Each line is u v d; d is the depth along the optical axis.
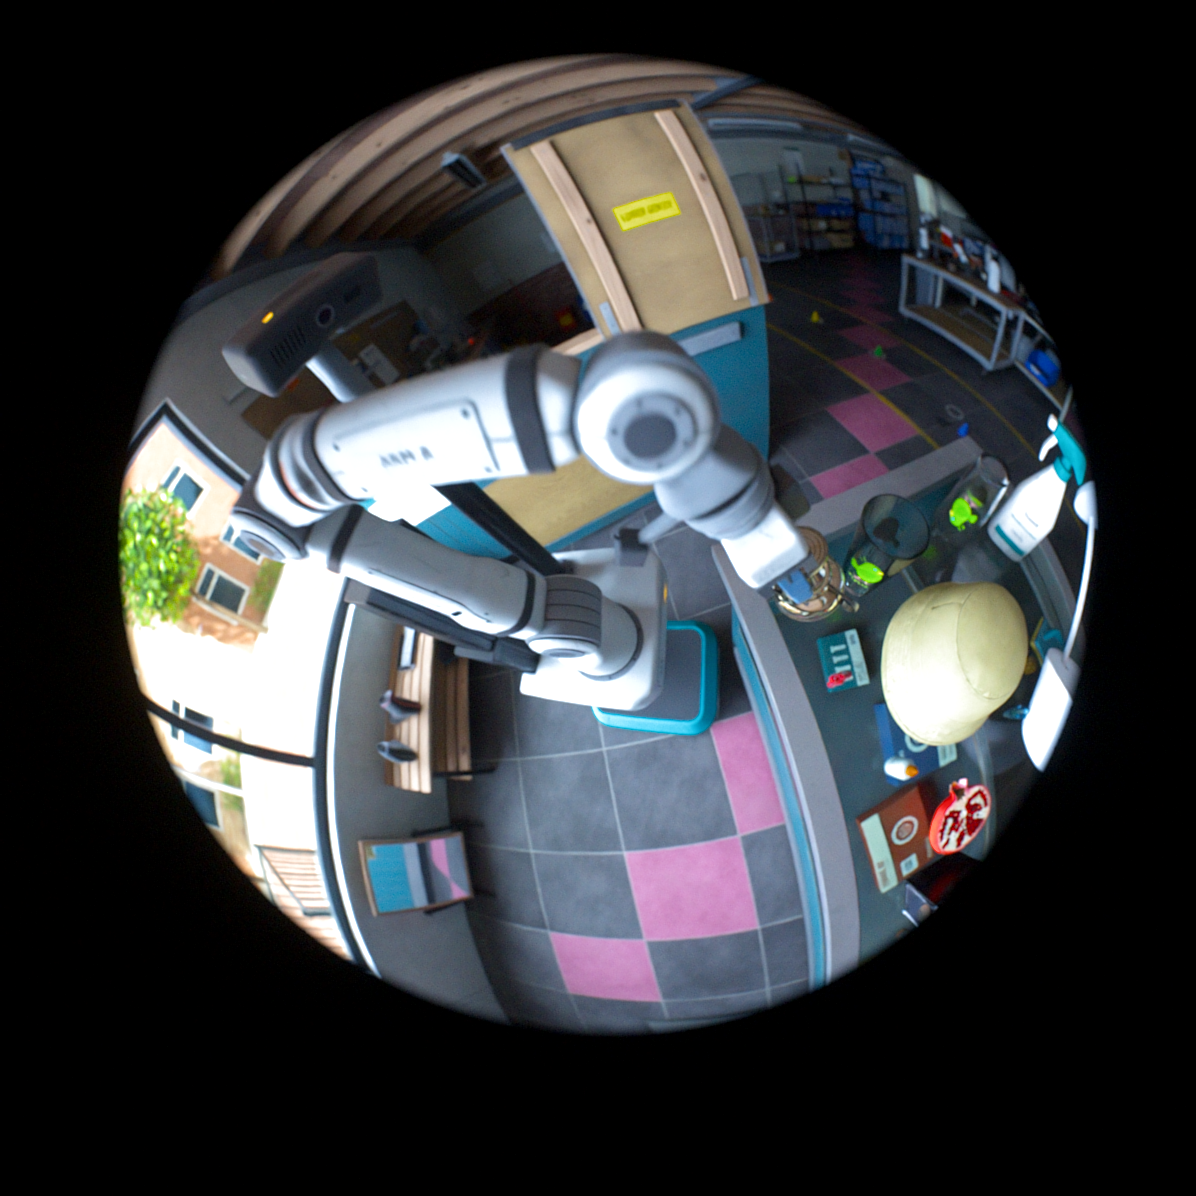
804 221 2.825
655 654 0.530
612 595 0.623
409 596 0.300
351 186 0.711
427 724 1.086
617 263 0.769
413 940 0.469
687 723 0.916
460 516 1.551
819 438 1.569
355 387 0.257
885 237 2.480
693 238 0.708
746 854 0.750
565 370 0.125
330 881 0.435
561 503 1.489
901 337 1.695
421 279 2.898
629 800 1.037
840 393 1.670
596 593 0.445
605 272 0.777
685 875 0.777
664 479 0.156
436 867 0.823
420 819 1.056
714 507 0.167
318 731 0.864
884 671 0.283
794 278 2.957
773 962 0.353
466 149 1.031
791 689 0.334
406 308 2.439
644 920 0.688
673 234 0.700
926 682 0.214
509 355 0.123
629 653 0.518
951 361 1.348
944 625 0.211
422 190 1.454
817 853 0.205
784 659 0.357
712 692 0.976
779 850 0.710
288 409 1.082
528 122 0.929
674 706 0.962
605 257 0.741
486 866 1.002
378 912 0.445
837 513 0.422
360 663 1.223
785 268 3.273
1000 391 1.005
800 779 0.270
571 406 0.127
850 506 0.417
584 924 0.727
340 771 0.839
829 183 1.927
